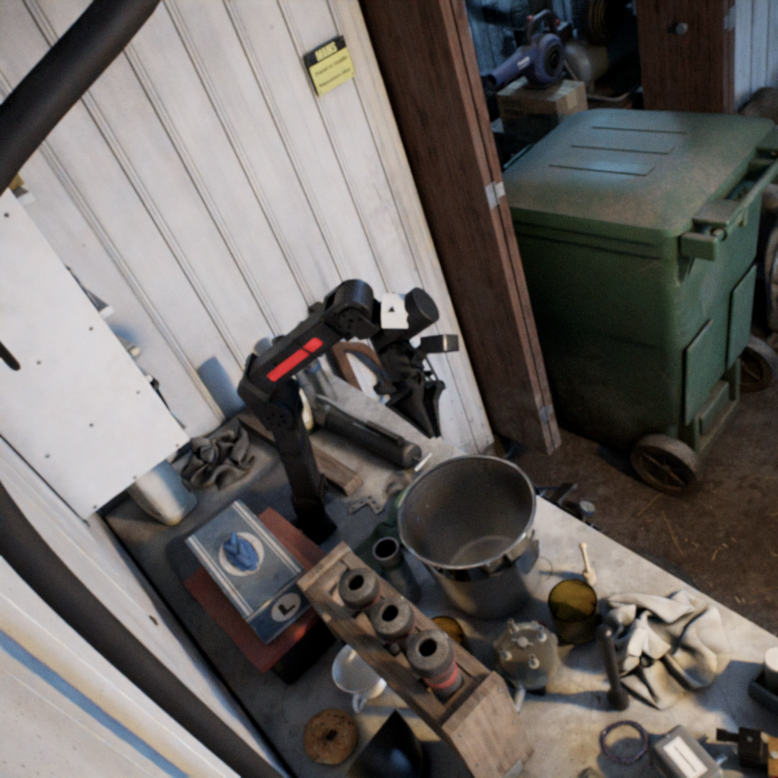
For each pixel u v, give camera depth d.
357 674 1.207
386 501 1.489
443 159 1.847
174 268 1.622
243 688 1.265
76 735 0.363
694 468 2.252
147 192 1.520
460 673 0.927
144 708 0.552
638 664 1.076
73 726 0.370
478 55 4.276
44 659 0.416
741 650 1.070
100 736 0.400
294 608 1.177
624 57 2.806
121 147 1.455
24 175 1.363
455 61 1.610
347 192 1.848
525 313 2.107
